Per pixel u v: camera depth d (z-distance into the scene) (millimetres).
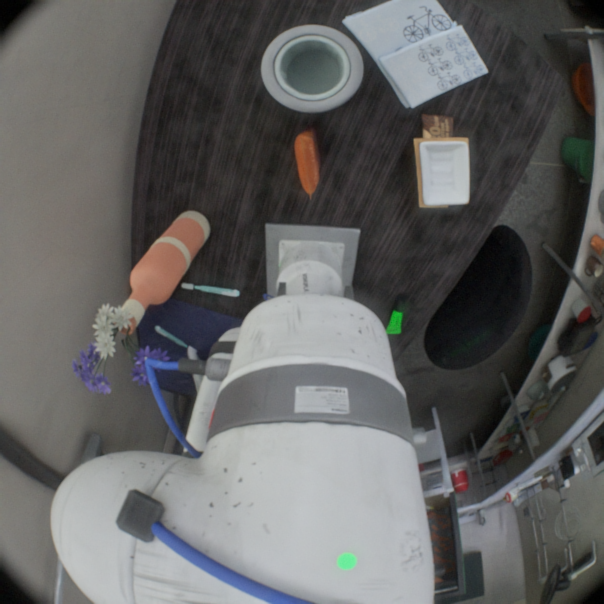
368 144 464
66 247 405
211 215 560
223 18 308
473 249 583
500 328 591
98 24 193
